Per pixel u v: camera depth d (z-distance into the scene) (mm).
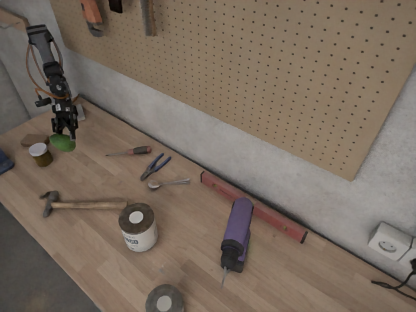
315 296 868
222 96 933
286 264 939
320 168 865
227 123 989
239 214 787
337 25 607
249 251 970
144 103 1276
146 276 907
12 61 2065
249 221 788
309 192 948
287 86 763
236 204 818
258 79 809
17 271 1806
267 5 676
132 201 1114
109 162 1264
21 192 1140
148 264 935
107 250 968
